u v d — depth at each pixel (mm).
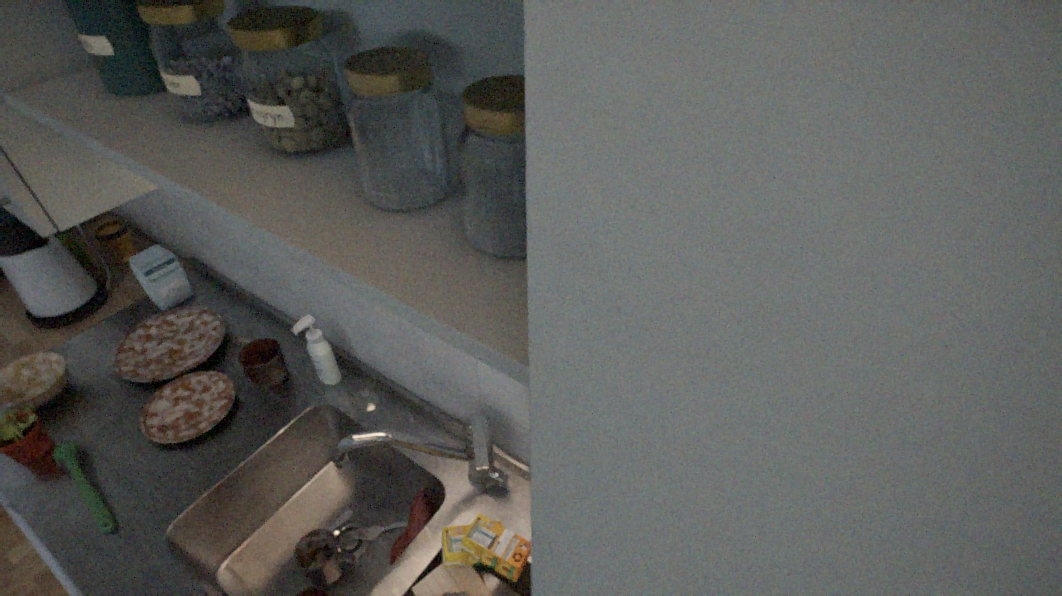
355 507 1240
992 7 88
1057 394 115
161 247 1408
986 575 152
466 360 973
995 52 91
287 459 1211
